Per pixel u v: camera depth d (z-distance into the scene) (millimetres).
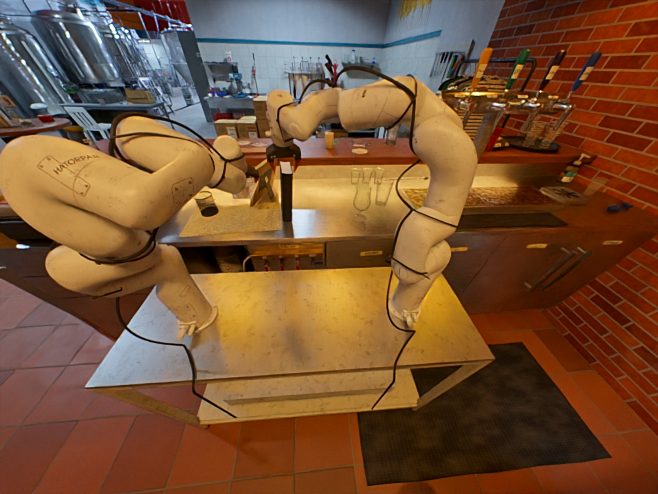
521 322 1611
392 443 1075
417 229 441
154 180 284
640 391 1171
